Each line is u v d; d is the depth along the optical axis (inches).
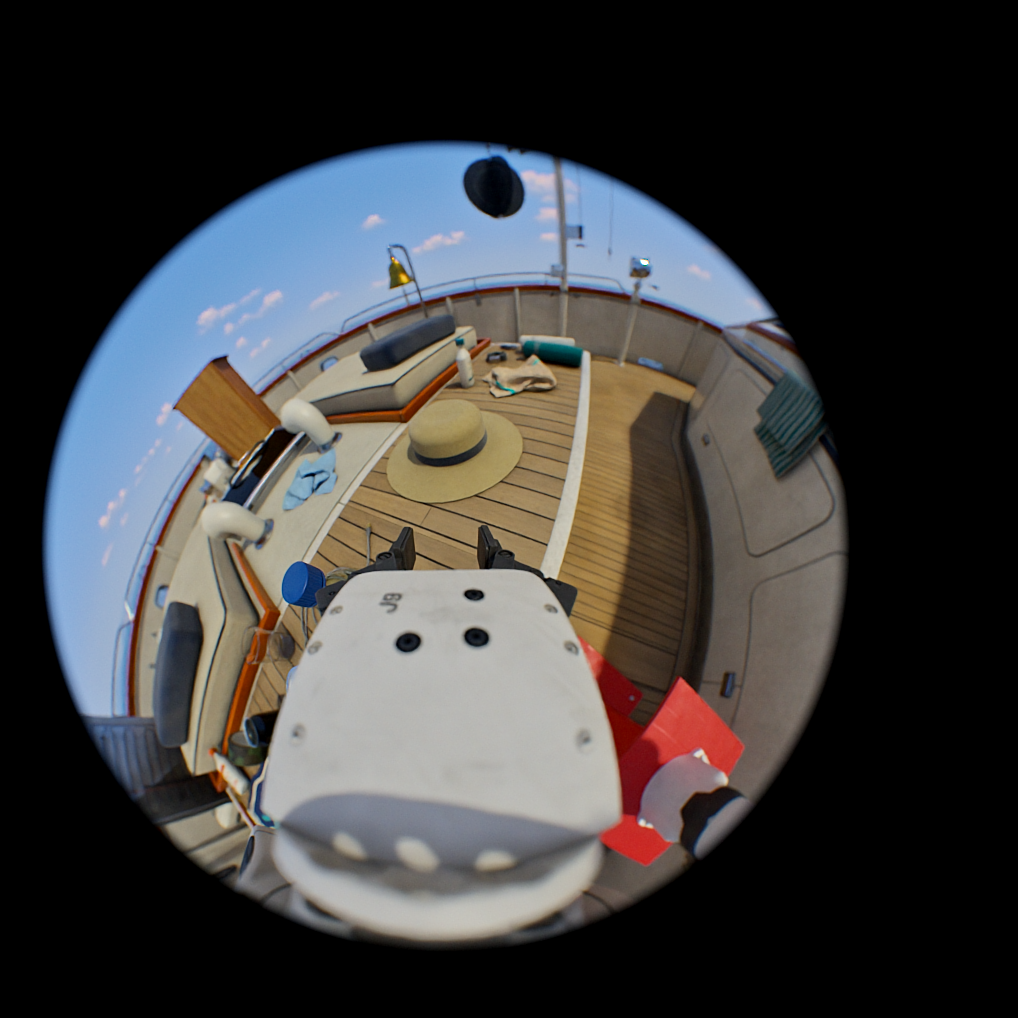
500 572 3.61
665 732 6.14
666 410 41.10
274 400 80.22
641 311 33.15
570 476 14.37
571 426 16.30
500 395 20.36
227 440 36.71
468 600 2.81
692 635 20.49
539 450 15.90
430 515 15.76
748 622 9.87
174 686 7.41
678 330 28.97
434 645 2.08
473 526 14.47
